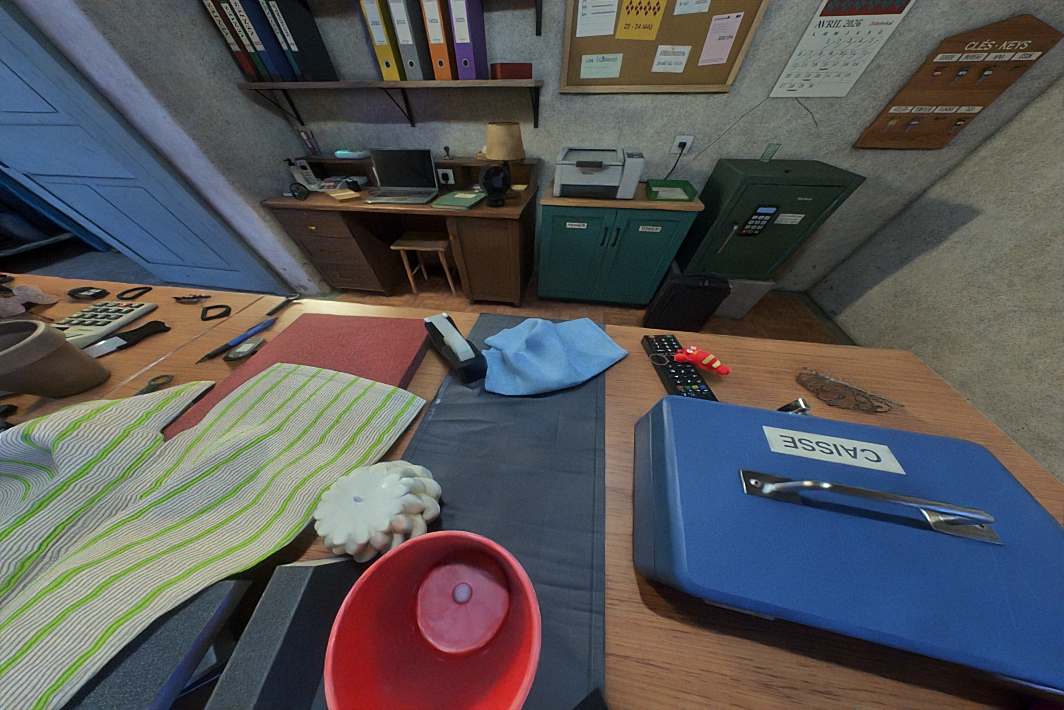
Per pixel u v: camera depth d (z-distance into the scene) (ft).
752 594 0.532
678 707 0.601
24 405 1.190
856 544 0.589
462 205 4.480
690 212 4.336
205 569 0.613
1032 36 3.332
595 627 0.688
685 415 0.821
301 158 5.361
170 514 0.730
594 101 4.447
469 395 1.208
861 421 1.107
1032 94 3.740
